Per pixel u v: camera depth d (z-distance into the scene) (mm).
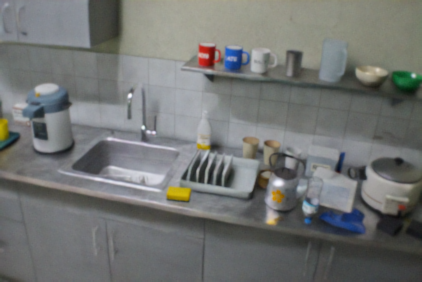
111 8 2032
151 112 2298
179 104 2237
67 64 2296
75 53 2256
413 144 2023
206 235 1830
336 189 1937
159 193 1836
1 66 2409
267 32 1975
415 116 1964
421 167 2062
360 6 1825
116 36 2139
